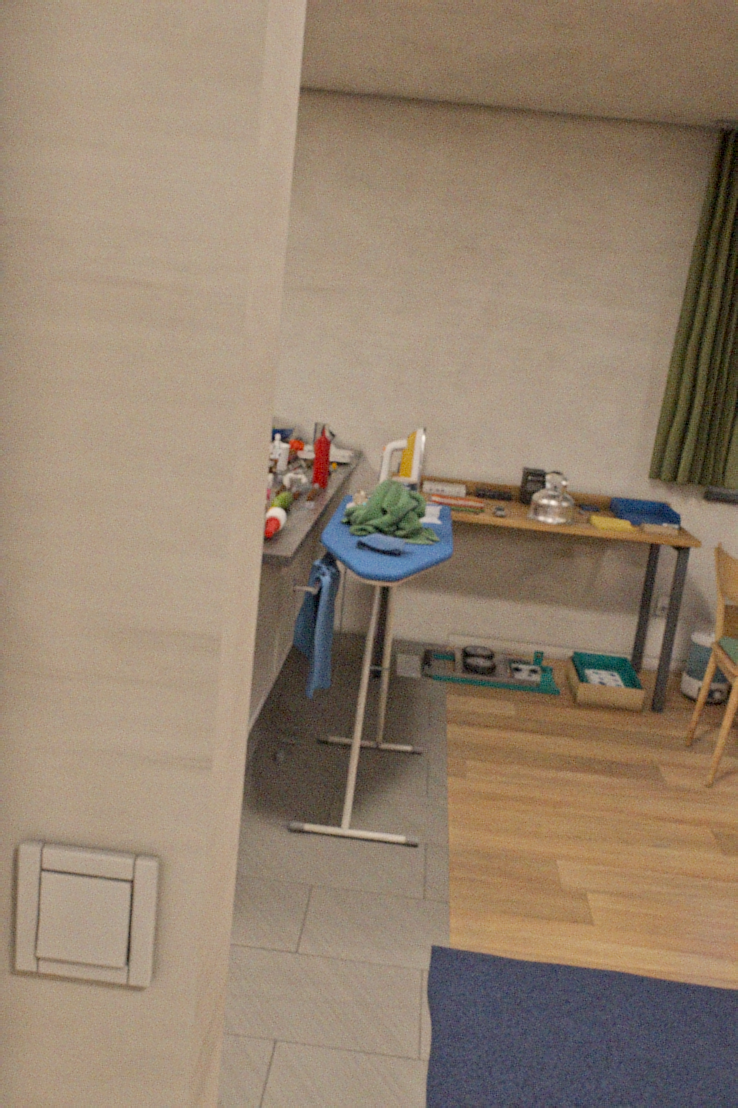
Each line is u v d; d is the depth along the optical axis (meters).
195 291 0.537
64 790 0.604
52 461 0.562
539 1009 2.273
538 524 4.090
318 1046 2.096
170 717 0.590
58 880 0.606
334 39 3.582
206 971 0.660
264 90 0.520
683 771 3.688
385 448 3.595
